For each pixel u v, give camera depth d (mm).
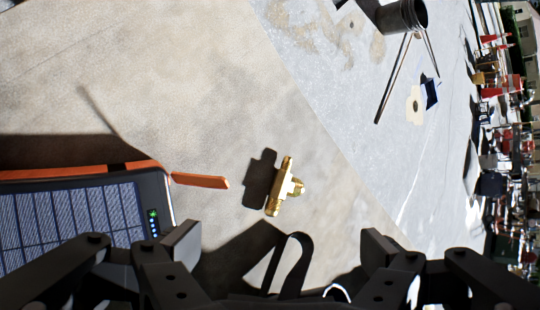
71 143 107
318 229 242
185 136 177
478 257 57
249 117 230
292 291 147
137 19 173
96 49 141
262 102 247
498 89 4780
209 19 227
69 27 128
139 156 142
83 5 139
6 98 80
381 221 331
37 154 86
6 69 85
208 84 208
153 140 155
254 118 234
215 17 233
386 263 69
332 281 223
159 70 177
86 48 135
